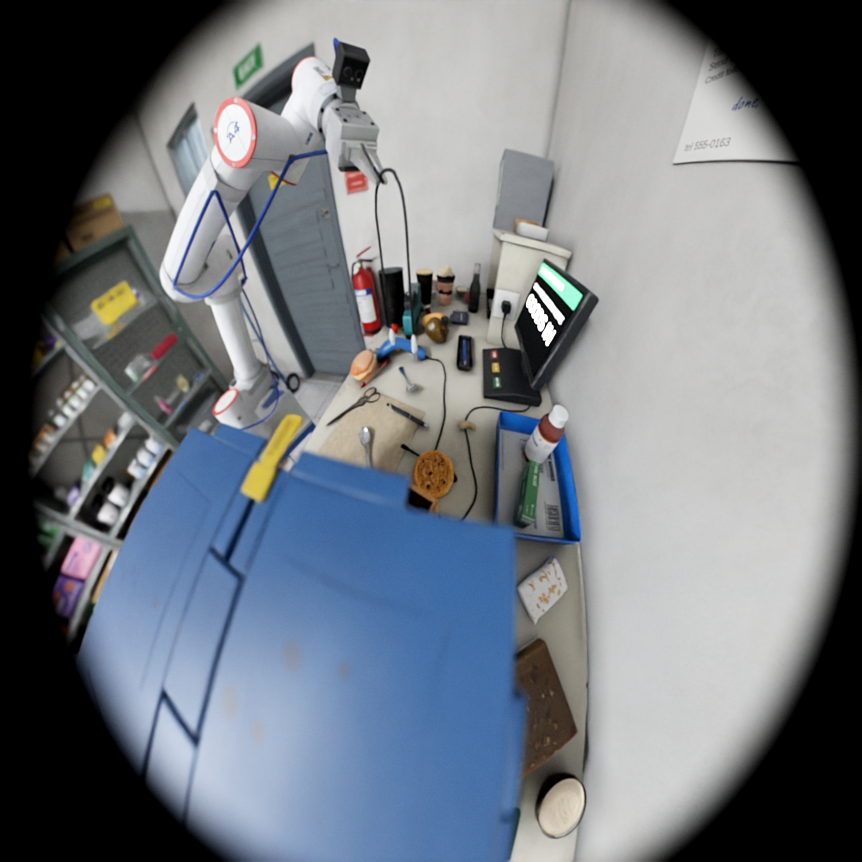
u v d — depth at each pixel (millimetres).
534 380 391
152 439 662
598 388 315
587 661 189
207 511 74
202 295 163
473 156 572
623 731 82
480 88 356
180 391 998
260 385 545
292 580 66
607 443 277
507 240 424
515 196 514
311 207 827
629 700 99
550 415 312
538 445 344
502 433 434
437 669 54
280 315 1351
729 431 80
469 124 473
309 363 1868
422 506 291
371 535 83
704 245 82
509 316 582
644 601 140
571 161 334
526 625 226
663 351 165
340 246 935
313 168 656
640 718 75
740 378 68
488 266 944
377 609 65
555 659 192
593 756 93
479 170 613
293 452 1370
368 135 146
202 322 1132
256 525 77
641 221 167
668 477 149
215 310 302
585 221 325
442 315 687
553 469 382
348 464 104
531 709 145
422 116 463
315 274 1173
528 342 447
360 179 672
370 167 161
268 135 94
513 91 341
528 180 464
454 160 596
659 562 137
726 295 71
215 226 140
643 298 193
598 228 281
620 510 223
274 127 95
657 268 157
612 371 275
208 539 65
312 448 393
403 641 59
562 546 294
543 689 159
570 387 427
